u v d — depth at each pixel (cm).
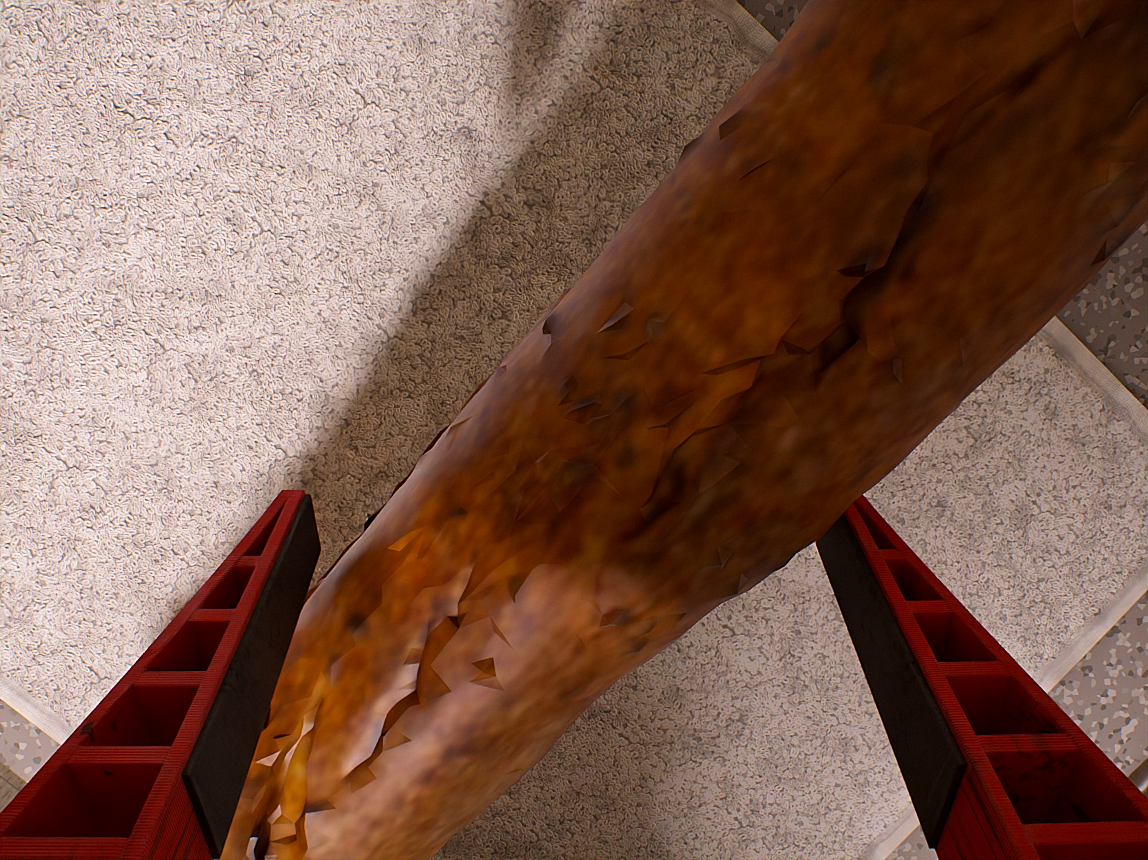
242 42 24.4
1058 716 10.4
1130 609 28.2
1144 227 26.5
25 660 26.6
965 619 11.9
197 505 26.1
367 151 24.9
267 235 25.1
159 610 26.5
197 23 24.2
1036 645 27.8
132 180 24.8
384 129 24.8
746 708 27.7
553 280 25.6
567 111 25.0
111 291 25.2
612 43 24.8
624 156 25.2
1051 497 27.2
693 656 27.4
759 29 24.9
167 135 24.6
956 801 10.2
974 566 27.4
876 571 12.9
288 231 25.1
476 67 24.7
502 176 25.1
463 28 24.5
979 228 10.3
